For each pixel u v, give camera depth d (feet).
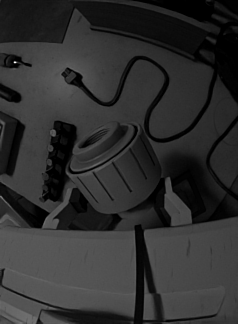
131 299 0.204
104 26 0.553
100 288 0.238
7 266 0.356
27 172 1.197
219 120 0.503
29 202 5.306
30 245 0.375
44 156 1.075
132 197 0.331
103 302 0.222
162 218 0.817
